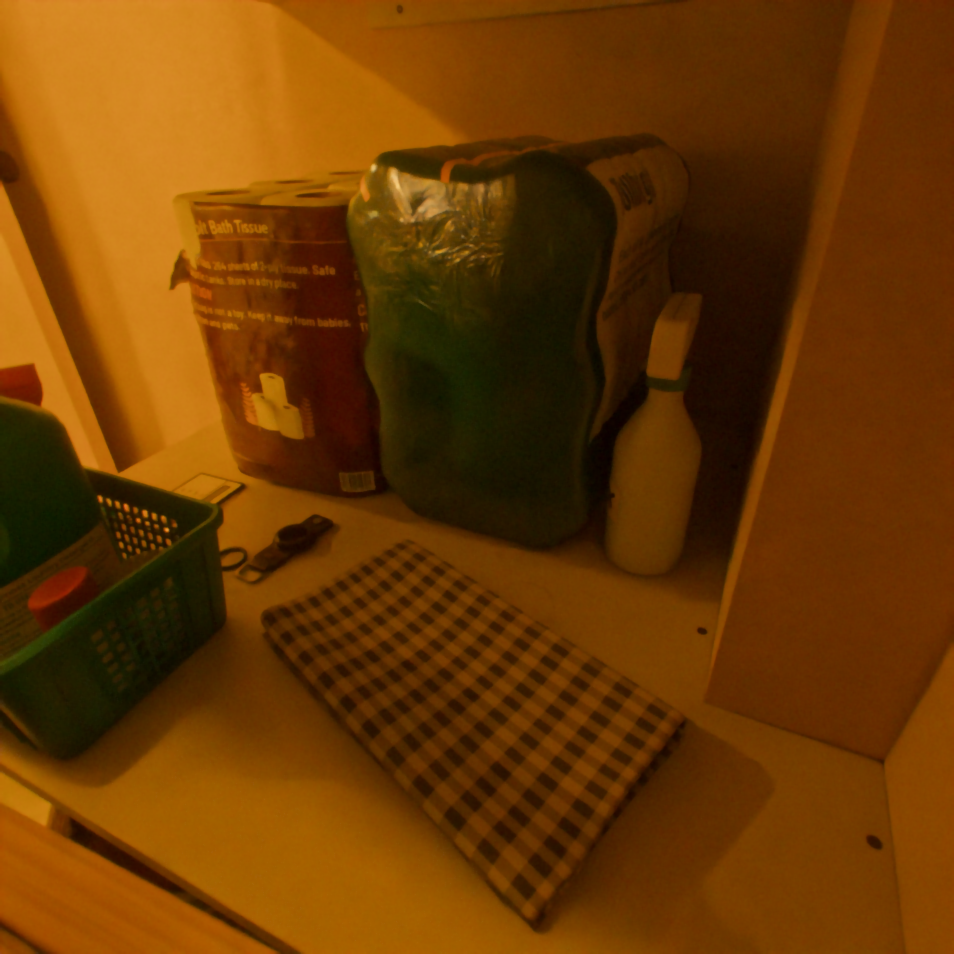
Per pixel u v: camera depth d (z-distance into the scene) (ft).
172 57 2.906
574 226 1.335
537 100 2.322
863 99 0.805
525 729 1.287
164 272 3.648
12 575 1.319
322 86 2.659
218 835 1.164
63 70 3.225
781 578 1.154
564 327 1.462
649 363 1.433
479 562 1.848
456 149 1.600
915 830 1.041
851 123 0.911
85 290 4.053
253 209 1.710
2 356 4.051
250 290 1.860
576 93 2.254
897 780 1.165
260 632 1.620
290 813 1.197
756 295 2.329
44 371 3.937
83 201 3.646
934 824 0.978
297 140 2.839
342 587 1.669
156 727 1.375
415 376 1.752
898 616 1.090
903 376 0.901
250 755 1.308
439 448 1.845
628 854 1.115
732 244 2.279
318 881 1.089
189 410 4.211
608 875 1.085
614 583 1.751
